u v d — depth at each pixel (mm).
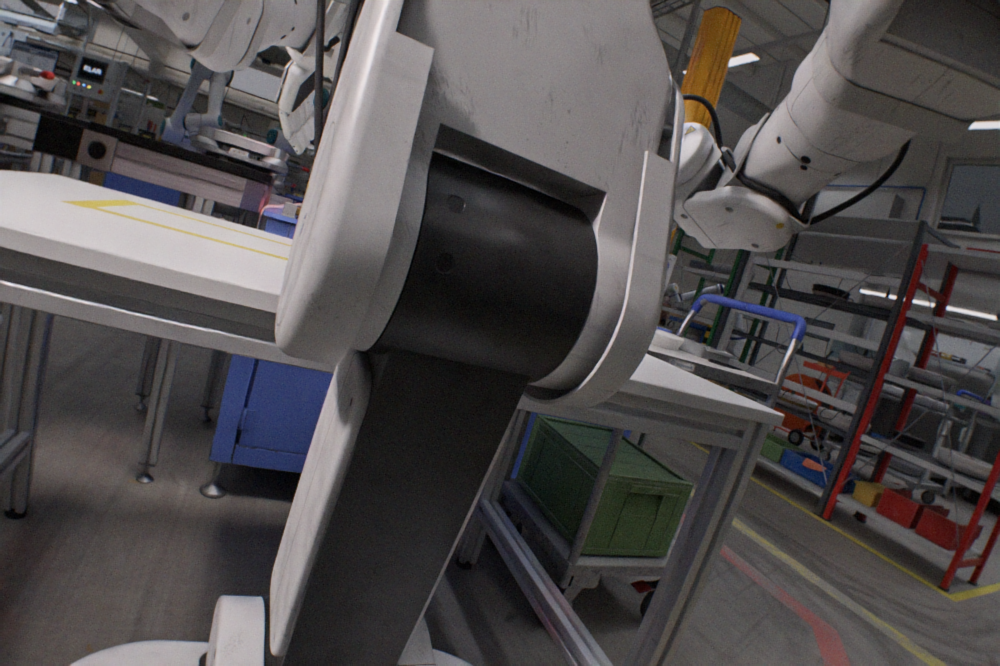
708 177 513
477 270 295
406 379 325
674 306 5176
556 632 1048
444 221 287
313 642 395
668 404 707
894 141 333
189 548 1215
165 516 1298
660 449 3559
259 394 1450
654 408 700
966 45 261
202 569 1162
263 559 1276
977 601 2299
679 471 3176
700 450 3880
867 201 6822
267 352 512
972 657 1702
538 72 315
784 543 2465
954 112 290
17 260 416
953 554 2387
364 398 330
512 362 337
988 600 2341
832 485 3051
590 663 935
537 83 316
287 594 389
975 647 1790
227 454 1450
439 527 385
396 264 277
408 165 287
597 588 1624
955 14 265
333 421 372
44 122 1139
